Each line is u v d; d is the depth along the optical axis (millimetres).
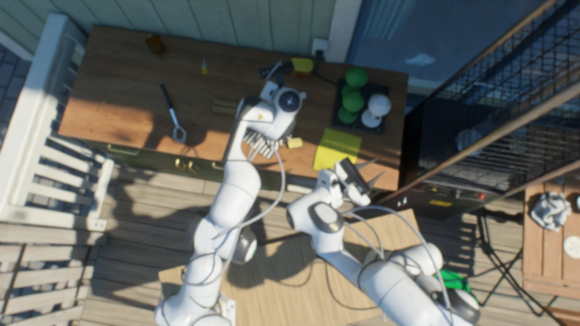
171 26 1784
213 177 2393
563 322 1660
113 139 1739
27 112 1716
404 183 1928
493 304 2426
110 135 1744
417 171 1773
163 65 1821
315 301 1625
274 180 2094
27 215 1786
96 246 2512
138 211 2561
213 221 1179
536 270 1762
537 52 1642
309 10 1481
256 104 1240
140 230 2533
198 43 1847
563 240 1793
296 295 1631
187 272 1147
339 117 1735
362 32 1719
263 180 2181
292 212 1163
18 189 1722
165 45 1844
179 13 1666
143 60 1827
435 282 1180
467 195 1842
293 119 1264
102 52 1837
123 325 2402
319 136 1741
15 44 2264
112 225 2541
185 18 1687
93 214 2392
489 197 1814
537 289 2017
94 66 1820
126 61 1826
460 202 1987
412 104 2366
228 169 1172
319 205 1160
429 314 942
